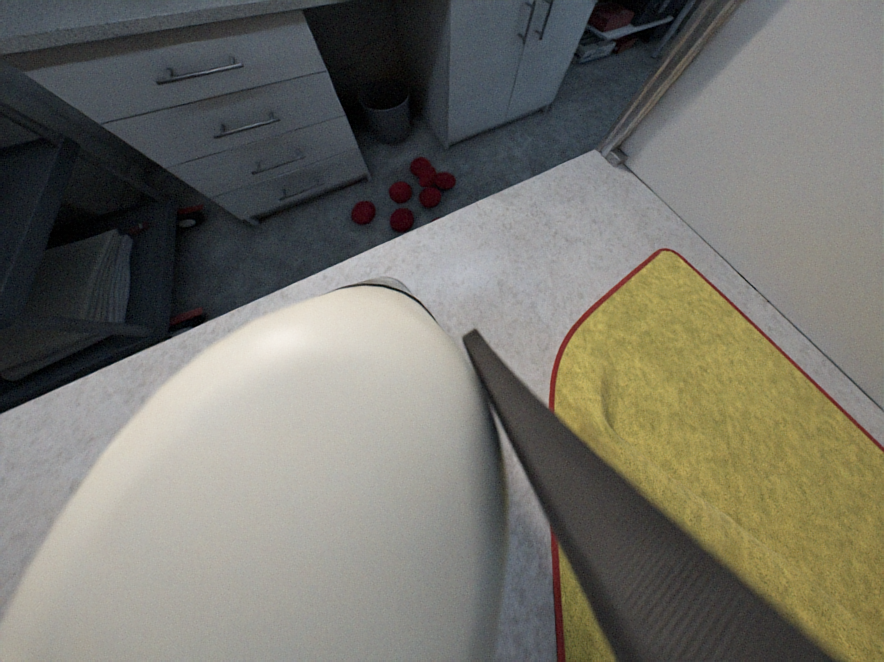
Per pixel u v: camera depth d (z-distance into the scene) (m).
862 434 0.227
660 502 0.184
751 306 0.286
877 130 0.193
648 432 0.220
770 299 0.288
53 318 0.570
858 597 0.177
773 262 0.274
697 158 0.304
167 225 0.950
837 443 0.222
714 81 0.267
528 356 0.248
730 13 0.239
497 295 0.278
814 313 0.259
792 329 0.274
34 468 0.191
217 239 1.090
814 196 0.232
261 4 0.584
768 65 0.230
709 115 0.280
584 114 1.688
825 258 0.239
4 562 0.168
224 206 0.953
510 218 0.331
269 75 0.713
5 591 0.162
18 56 0.483
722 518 0.186
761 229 0.274
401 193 1.198
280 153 0.907
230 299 0.965
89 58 0.529
